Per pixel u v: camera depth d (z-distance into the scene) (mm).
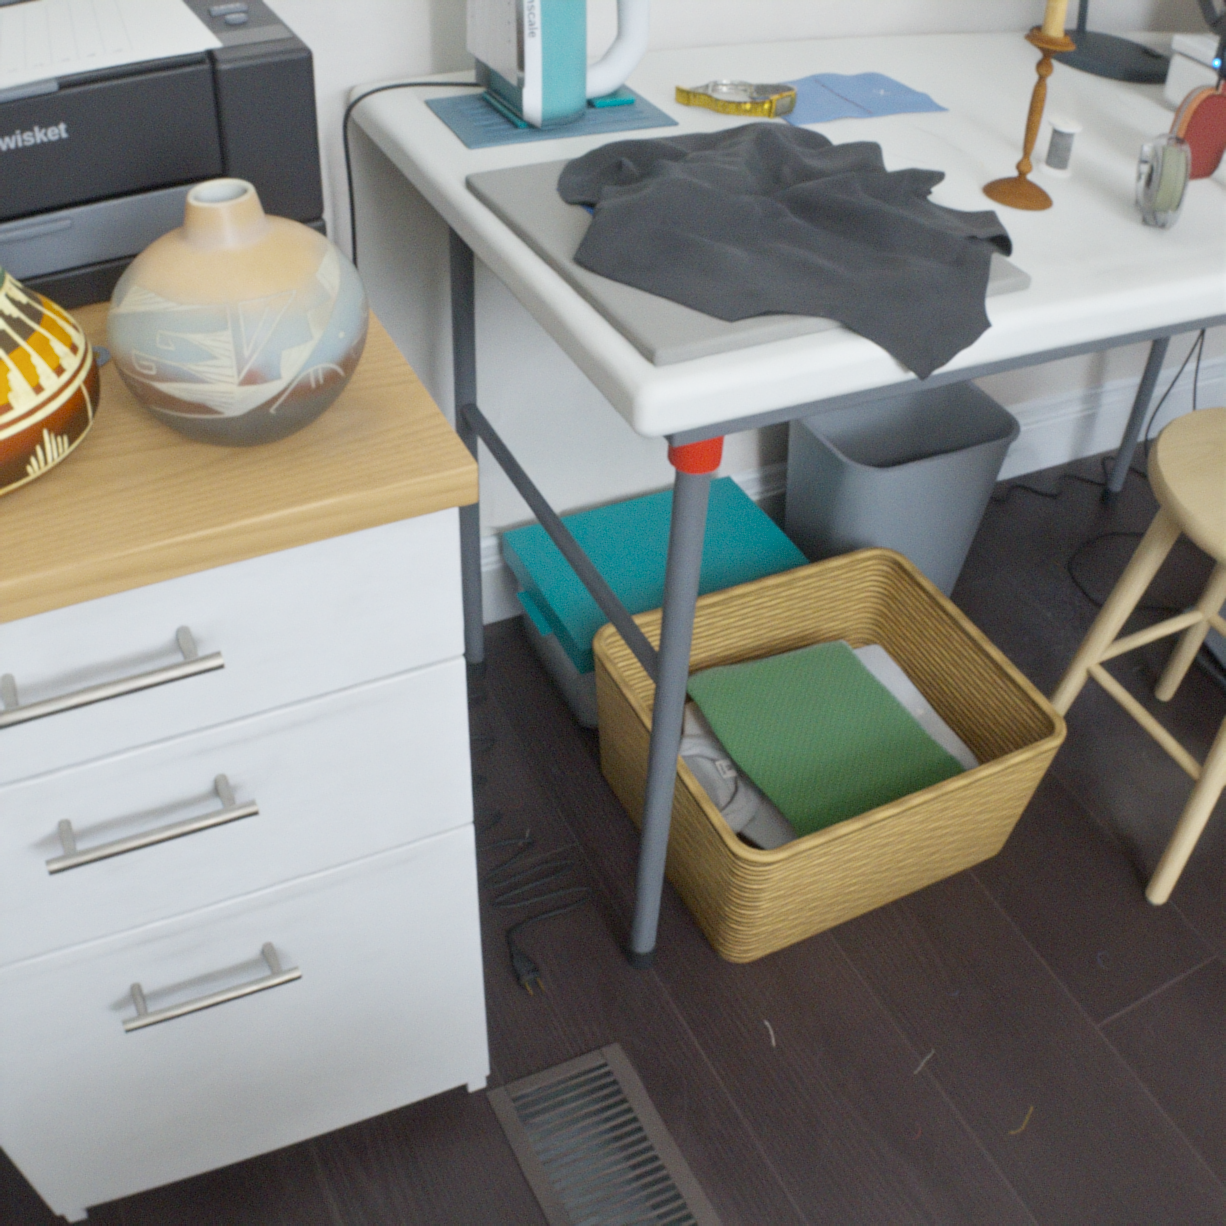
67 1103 859
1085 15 1342
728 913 1208
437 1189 1069
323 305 610
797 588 1451
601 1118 1131
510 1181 1079
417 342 1360
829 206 859
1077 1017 1224
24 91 661
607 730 1383
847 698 1378
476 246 904
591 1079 1191
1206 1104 1140
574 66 996
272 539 623
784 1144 1117
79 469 638
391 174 1222
